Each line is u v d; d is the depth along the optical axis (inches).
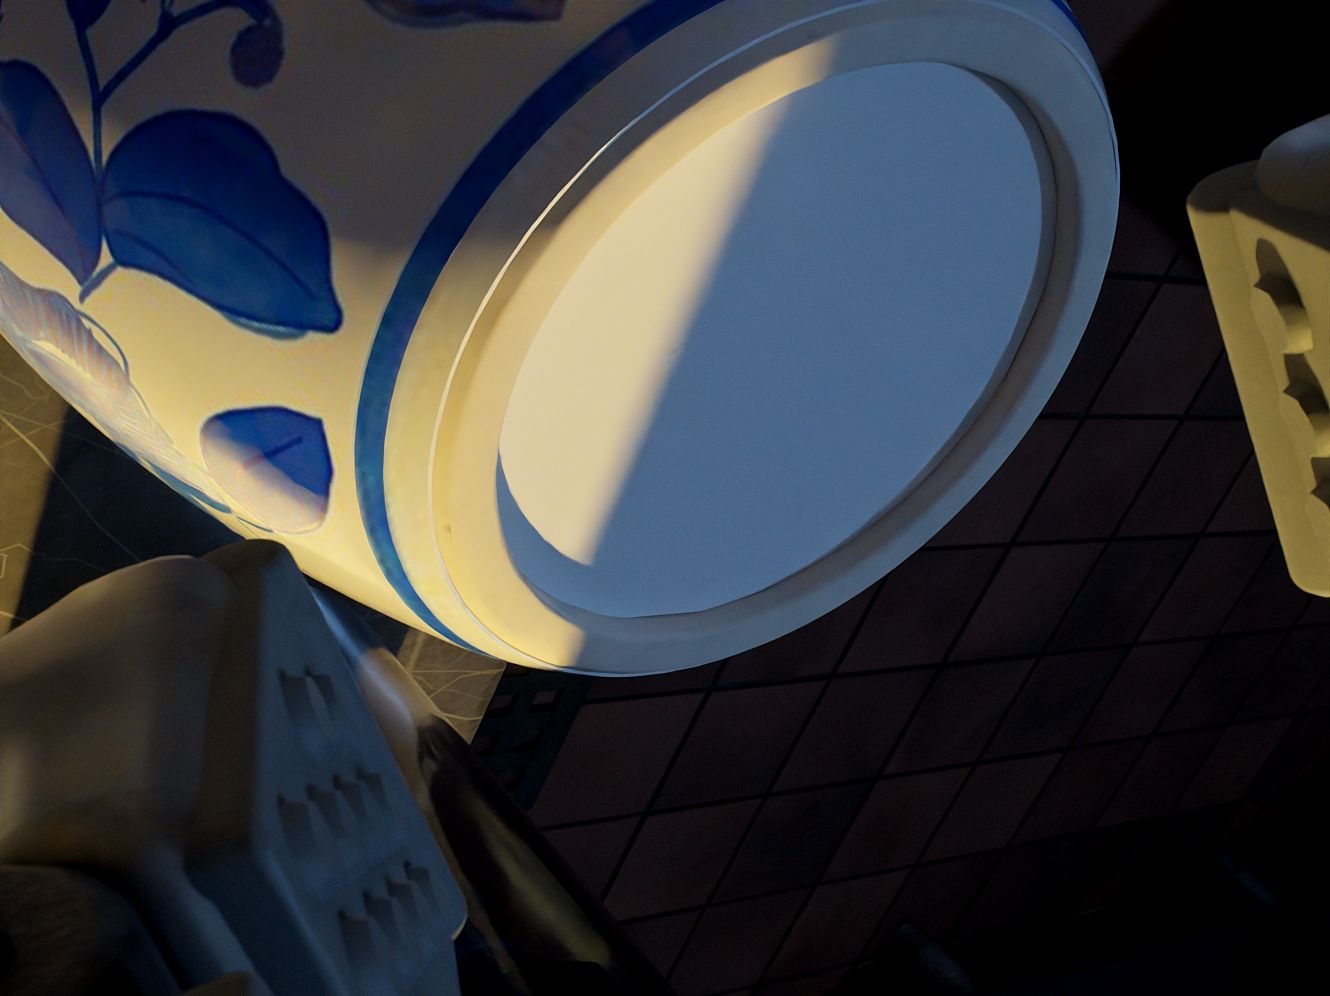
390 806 2.83
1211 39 71.89
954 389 6.49
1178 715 102.68
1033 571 86.69
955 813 95.81
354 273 5.19
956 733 91.35
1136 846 109.39
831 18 5.16
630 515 5.98
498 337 5.14
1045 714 94.92
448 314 5.12
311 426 5.45
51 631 2.70
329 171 5.19
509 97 5.04
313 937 2.23
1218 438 88.55
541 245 5.05
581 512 5.85
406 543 5.56
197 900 2.19
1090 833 105.37
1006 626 88.18
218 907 2.20
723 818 84.81
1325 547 3.10
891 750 89.39
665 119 5.02
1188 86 72.77
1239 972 103.93
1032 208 6.16
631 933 86.24
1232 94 74.47
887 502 6.66
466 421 5.25
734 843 86.48
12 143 5.83
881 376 6.24
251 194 5.30
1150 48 70.34
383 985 2.34
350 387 5.30
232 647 2.61
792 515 6.42
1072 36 5.78
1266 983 103.96
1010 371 6.58
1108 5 67.82
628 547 6.06
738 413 5.98
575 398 5.56
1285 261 2.79
